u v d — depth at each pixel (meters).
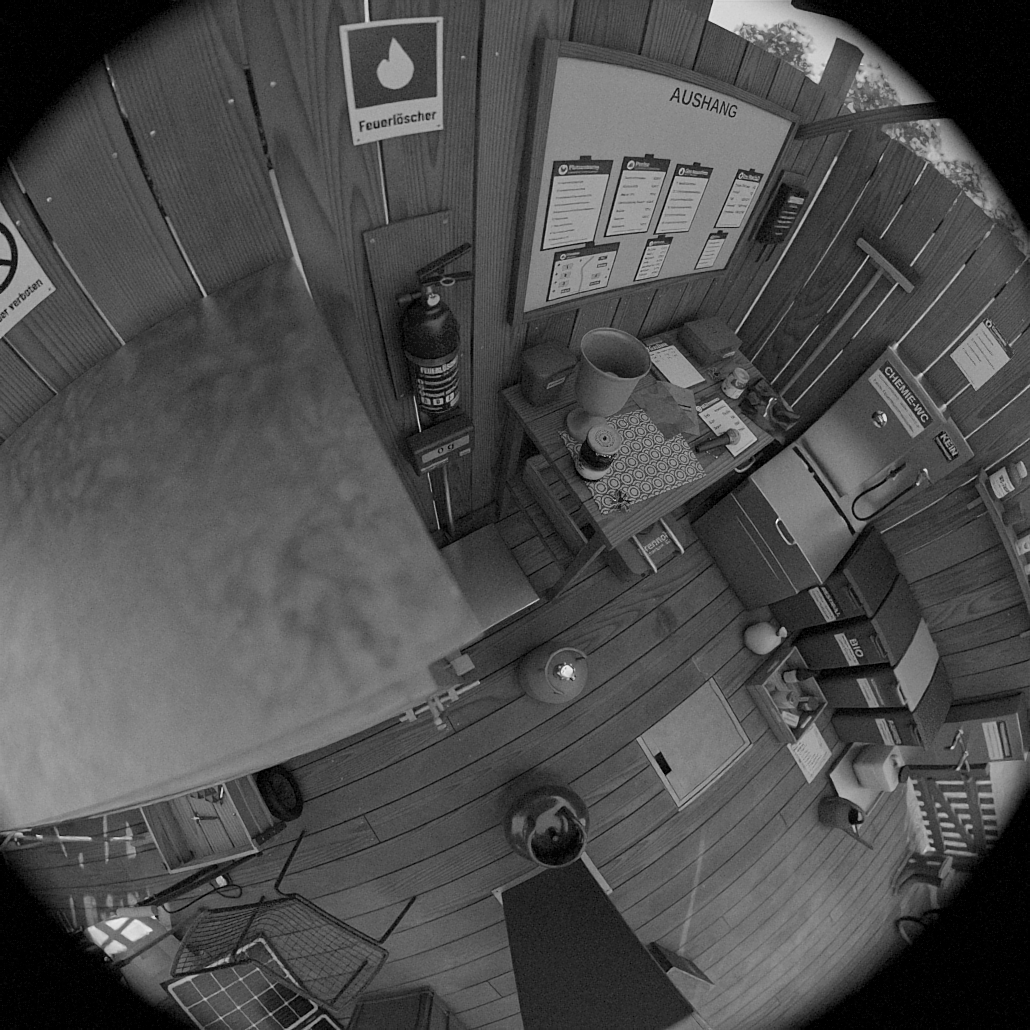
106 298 0.380
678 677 1.667
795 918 1.047
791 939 0.979
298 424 0.391
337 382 0.416
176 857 0.837
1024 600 0.654
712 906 1.160
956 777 0.939
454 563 1.768
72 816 0.196
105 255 0.329
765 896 1.148
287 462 0.372
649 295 1.151
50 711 0.232
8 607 0.267
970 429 0.805
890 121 0.369
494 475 1.735
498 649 1.698
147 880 0.992
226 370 0.422
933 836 0.997
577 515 1.514
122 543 0.323
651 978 0.476
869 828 1.231
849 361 1.238
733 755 1.508
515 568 1.773
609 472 1.062
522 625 1.747
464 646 1.696
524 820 1.106
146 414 0.392
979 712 0.826
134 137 0.234
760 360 1.687
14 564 0.291
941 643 1.121
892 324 0.971
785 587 1.500
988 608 0.846
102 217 0.283
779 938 1.000
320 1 0.197
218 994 0.584
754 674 1.671
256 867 1.173
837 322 1.173
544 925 0.892
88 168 0.213
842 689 1.427
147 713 0.258
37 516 0.322
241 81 0.253
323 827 1.311
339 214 0.521
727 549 1.784
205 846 0.963
